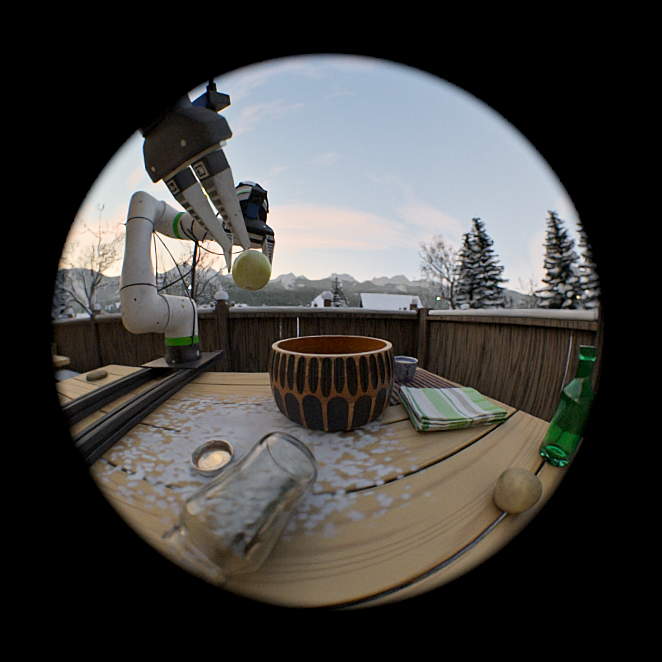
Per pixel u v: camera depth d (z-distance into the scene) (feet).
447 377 3.341
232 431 0.815
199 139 0.204
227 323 3.389
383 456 0.678
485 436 0.651
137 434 0.538
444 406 0.981
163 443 0.565
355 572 0.188
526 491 0.183
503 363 2.024
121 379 0.885
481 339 2.504
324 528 0.342
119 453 0.357
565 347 0.978
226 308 3.319
